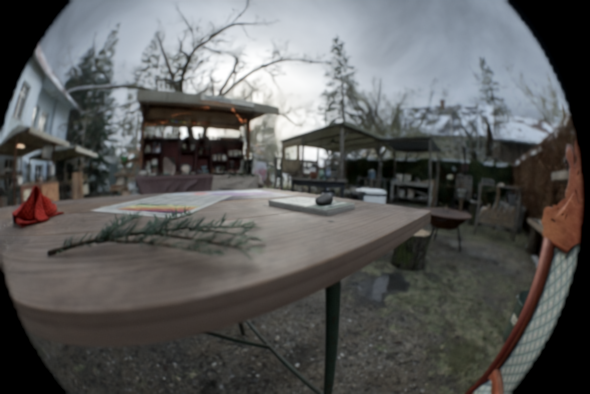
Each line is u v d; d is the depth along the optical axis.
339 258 0.161
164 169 3.446
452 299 0.972
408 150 6.332
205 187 3.383
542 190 1.164
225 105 2.929
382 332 0.847
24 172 1.951
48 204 0.168
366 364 0.642
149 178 2.746
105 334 0.055
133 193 2.603
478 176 4.370
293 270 0.133
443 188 5.526
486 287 0.945
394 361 0.619
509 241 1.684
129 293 0.079
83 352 0.338
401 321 0.905
